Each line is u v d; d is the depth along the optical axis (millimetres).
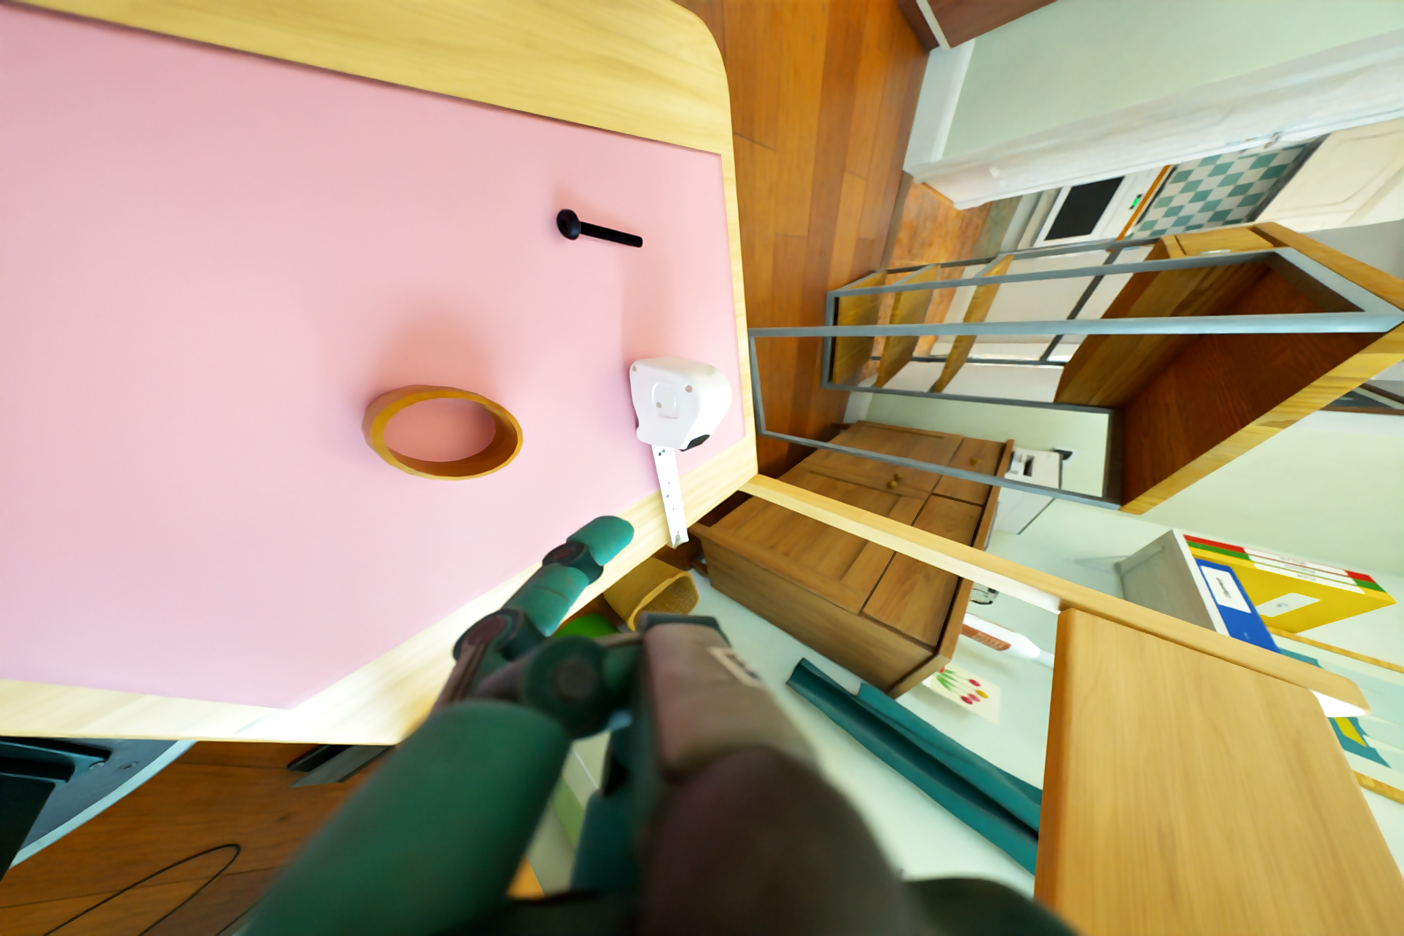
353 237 100
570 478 197
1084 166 1339
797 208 864
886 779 719
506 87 110
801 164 806
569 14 114
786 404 1316
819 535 955
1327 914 122
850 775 730
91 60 67
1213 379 626
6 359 73
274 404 103
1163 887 132
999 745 756
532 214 129
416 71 96
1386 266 1666
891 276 1549
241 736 134
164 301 83
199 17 72
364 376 115
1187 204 2842
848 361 1443
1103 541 1298
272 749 512
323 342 105
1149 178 2591
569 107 124
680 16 138
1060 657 213
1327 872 130
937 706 836
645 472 244
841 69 768
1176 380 754
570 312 156
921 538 291
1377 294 410
